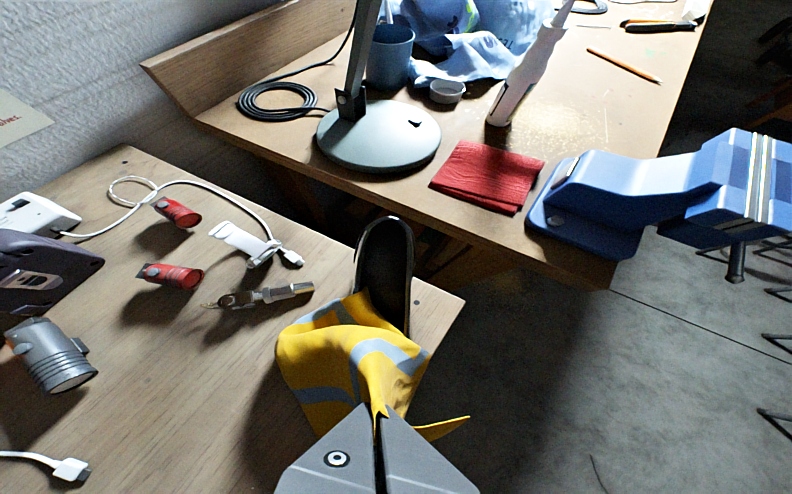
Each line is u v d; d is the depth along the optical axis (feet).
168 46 1.177
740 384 3.390
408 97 1.489
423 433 0.411
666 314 3.795
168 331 0.862
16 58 0.877
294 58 1.613
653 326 3.707
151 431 0.736
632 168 0.960
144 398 0.773
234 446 0.727
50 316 0.872
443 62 1.581
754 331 3.721
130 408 0.760
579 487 2.854
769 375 3.453
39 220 0.935
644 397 3.284
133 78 1.149
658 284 4.013
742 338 3.669
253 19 1.292
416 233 3.469
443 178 1.196
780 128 5.902
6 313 0.872
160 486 0.683
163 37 1.144
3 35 0.831
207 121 1.341
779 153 0.793
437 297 0.946
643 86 1.618
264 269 0.974
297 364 0.651
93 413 0.752
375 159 1.176
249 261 0.858
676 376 3.410
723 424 3.175
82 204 1.082
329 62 1.629
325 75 1.563
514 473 2.892
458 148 1.230
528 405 3.202
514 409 3.178
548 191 1.125
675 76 1.683
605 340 3.595
